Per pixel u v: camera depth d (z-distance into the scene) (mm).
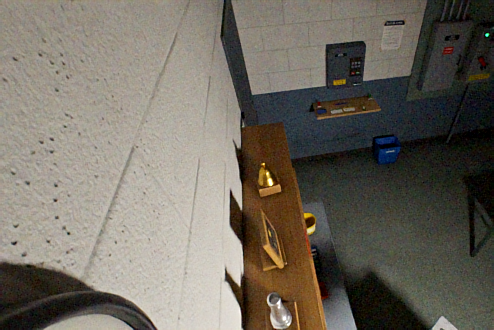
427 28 2866
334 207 3336
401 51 3006
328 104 3195
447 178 3630
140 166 404
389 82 3250
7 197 206
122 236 335
